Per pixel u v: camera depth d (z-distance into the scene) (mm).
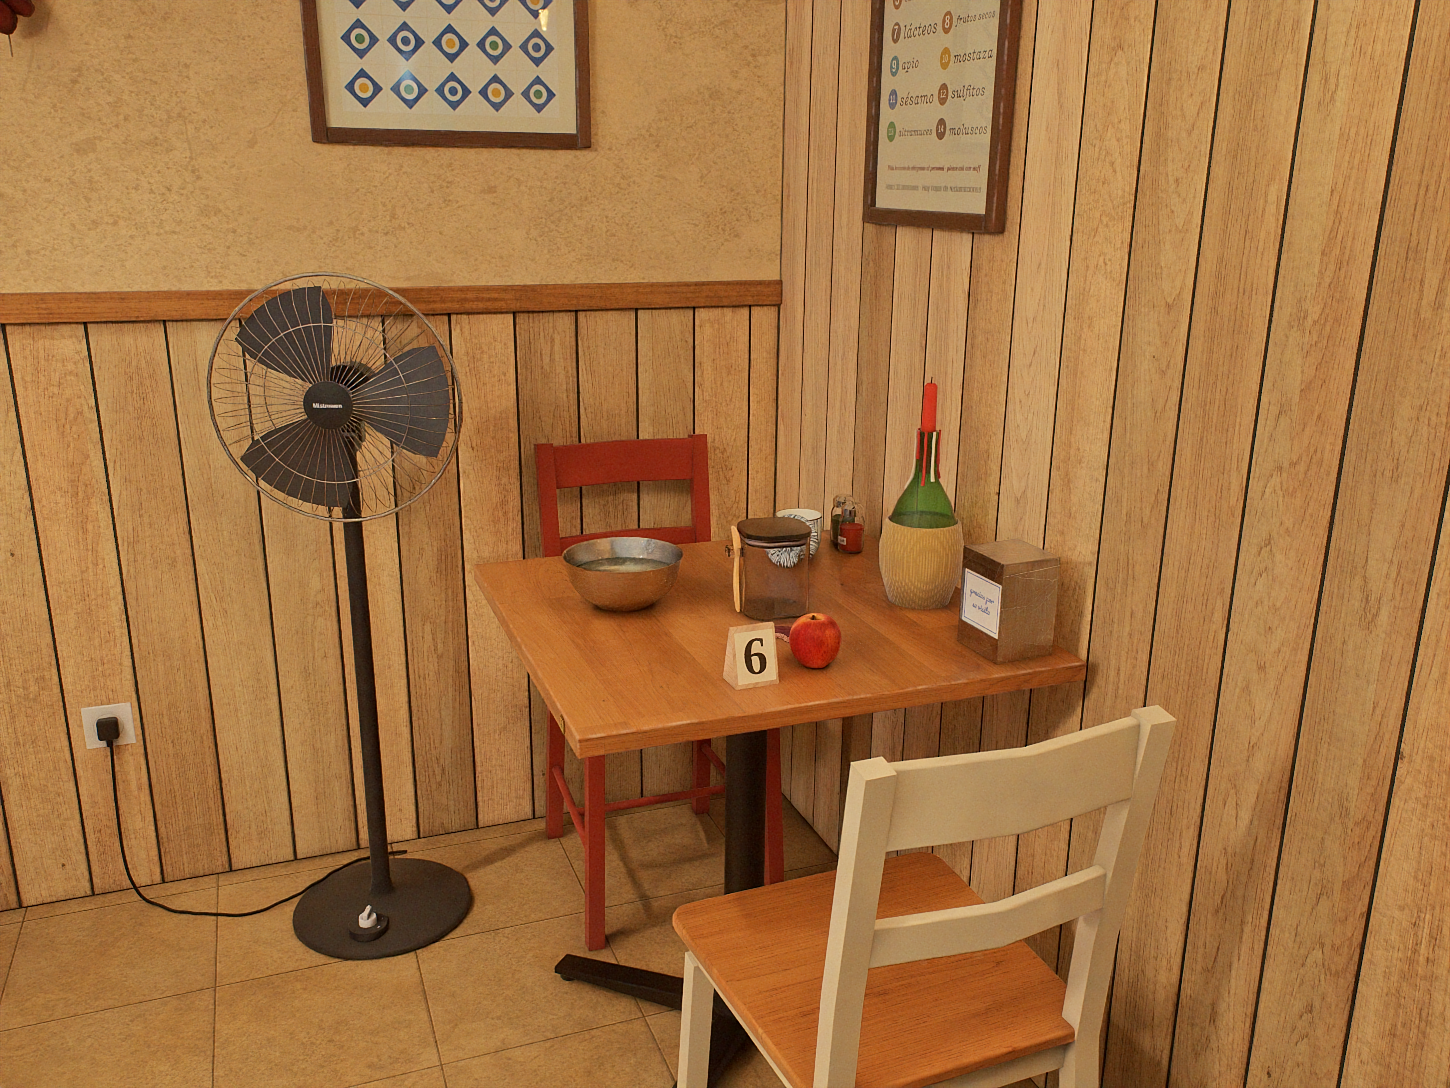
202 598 2344
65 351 2150
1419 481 1199
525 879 2495
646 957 2253
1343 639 1302
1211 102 1405
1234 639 1449
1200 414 1465
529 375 2448
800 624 1613
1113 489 1628
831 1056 1237
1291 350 1330
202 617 2355
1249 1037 1493
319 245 2246
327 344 2024
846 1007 1220
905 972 1475
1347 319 1259
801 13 2366
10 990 2152
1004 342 1831
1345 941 1339
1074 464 1701
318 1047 2017
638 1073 1965
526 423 2473
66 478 2205
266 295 2017
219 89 2123
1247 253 1374
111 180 2103
